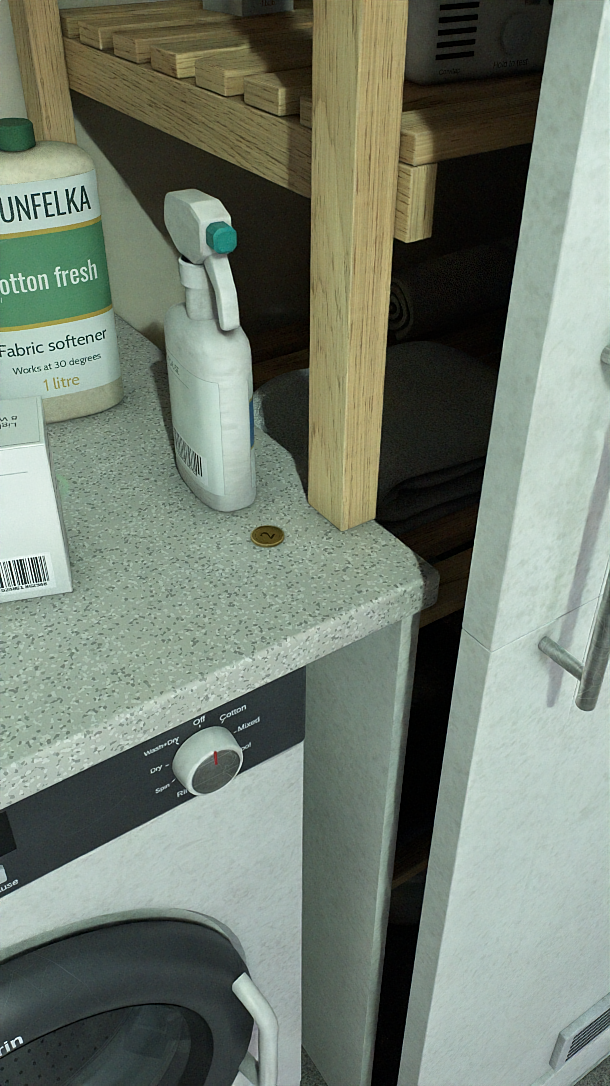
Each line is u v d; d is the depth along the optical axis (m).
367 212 0.542
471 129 0.541
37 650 0.576
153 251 1.096
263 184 1.133
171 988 0.744
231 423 0.649
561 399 0.446
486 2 0.603
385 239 0.560
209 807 0.730
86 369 0.785
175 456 0.759
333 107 0.521
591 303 0.421
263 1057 0.826
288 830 0.815
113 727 0.532
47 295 0.736
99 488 0.721
